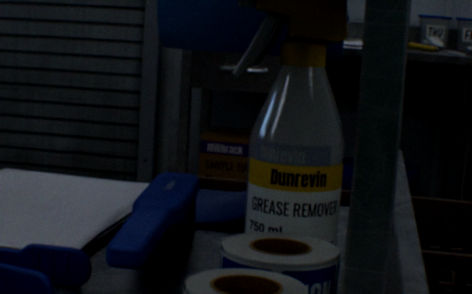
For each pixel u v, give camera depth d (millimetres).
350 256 527
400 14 501
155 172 4296
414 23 4040
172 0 970
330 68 4125
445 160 4014
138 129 4234
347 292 530
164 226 725
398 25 503
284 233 723
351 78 4119
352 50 3466
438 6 4014
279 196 731
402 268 580
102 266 780
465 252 1760
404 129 4120
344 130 4159
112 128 4251
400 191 814
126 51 4185
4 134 4331
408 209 746
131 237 659
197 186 869
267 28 738
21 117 4313
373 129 513
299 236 717
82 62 4222
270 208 735
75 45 4214
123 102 4224
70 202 942
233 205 949
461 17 4006
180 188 829
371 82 510
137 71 4192
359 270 527
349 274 528
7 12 4235
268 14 737
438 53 3466
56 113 4278
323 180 732
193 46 1015
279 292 578
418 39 4030
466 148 3479
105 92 4229
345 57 4108
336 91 4137
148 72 4157
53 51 4233
